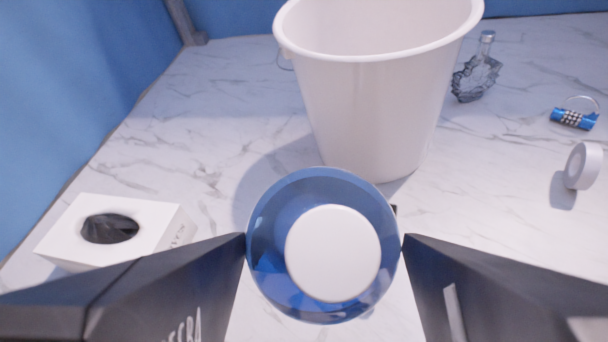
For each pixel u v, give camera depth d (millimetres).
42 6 616
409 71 360
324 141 513
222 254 107
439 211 491
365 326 400
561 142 538
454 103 650
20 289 57
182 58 1014
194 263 83
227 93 826
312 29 529
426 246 104
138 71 885
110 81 784
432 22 492
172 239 483
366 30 564
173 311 71
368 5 534
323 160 583
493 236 449
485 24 837
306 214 95
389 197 524
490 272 68
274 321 424
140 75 893
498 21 836
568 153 521
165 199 609
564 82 636
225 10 991
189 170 652
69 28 674
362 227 94
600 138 529
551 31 764
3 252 577
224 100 806
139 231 471
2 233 571
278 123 705
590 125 531
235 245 122
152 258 84
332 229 94
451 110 638
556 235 434
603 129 541
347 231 94
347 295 91
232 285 118
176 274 73
